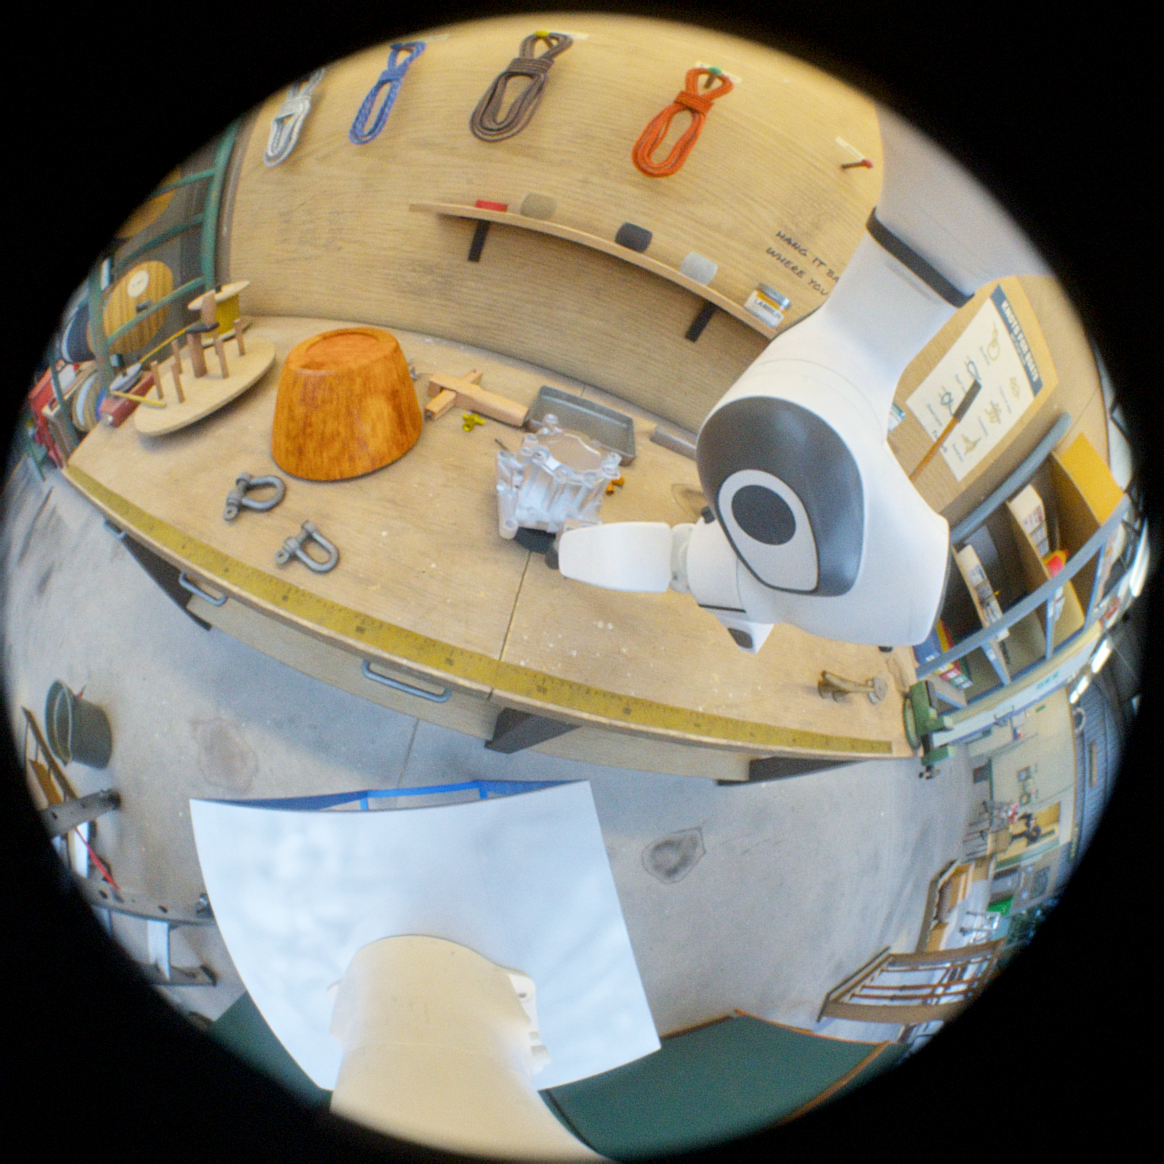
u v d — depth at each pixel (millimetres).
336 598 328
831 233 307
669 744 1132
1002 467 501
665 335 622
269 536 325
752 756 1213
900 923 1009
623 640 429
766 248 397
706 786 1290
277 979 83
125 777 396
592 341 663
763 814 1292
